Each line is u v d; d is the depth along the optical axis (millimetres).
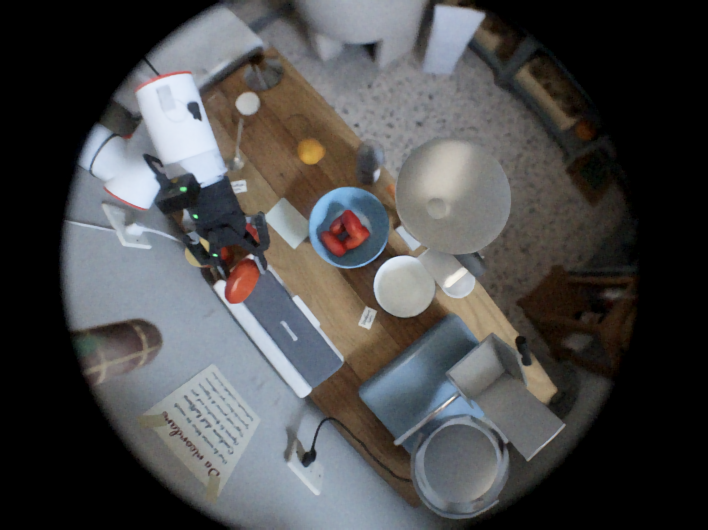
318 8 1126
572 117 1508
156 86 252
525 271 1596
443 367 642
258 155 738
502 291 1592
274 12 1682
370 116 1642
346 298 720
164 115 271
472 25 1231
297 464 461
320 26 1282
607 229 1604
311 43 1550
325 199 673
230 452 363
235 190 732
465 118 1639
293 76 748
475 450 513
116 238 460
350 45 1665
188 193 274
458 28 1259
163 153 296
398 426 637
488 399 577
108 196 512
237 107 730
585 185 1587
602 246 1490
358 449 703
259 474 378
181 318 493
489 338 520
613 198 1613
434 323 716
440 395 639
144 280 465
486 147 1630
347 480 569
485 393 591
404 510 664
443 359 643
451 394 639
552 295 1514
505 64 1532
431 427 610
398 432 636
